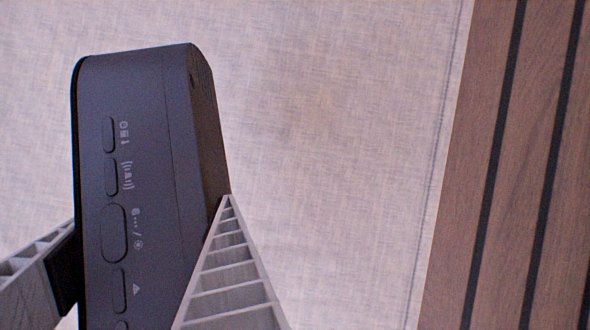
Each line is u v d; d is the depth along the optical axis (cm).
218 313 9.9
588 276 32.0
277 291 32.7
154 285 13.5
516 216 32.2
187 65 16.3
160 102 15.6
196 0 33.2
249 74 33.0
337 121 32.7
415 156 32.5
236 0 33.1
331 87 32.8
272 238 32.8
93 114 15.5
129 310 13.3
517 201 32.3
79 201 14.5
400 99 32.6
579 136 32.2
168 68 16.2
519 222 32.2
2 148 33.6
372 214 32.5
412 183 32.5
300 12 33.0
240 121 33.0
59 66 33.5
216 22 33.2
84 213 14.4
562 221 32.1
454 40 32.5
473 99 32.5
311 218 32.7
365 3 32.8
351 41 32.8
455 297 32.3
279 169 32.8
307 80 32.9
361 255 32.5
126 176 14.7
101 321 13.2
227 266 10.8
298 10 33.0
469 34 32.6
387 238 32.5
